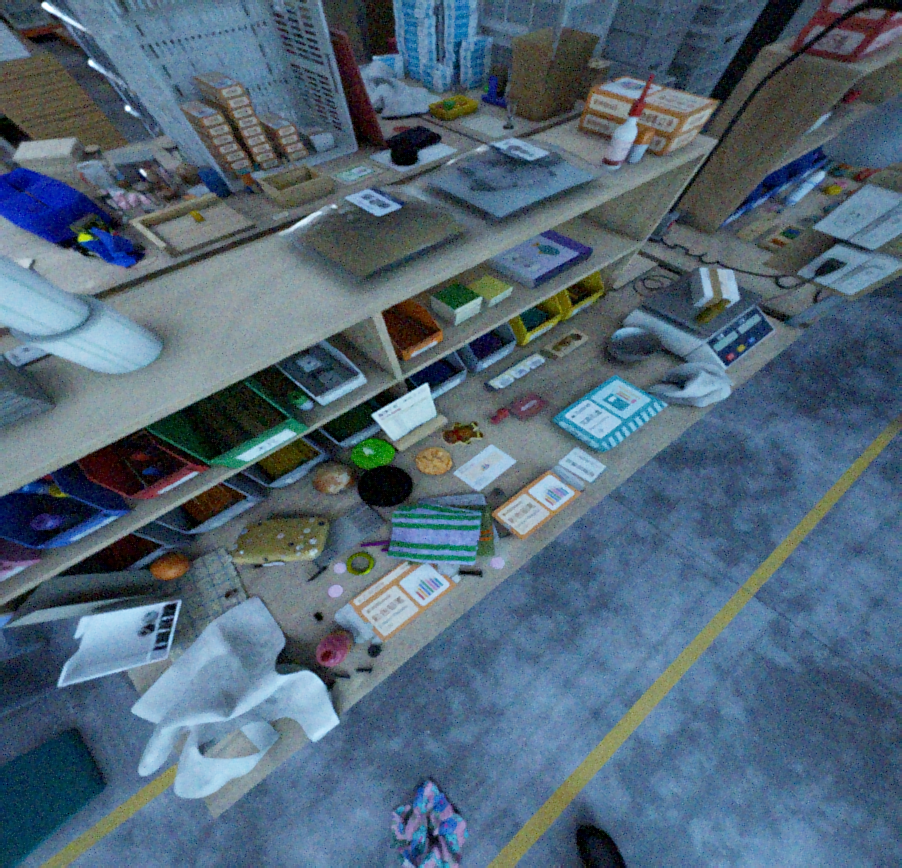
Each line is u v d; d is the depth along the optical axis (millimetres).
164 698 503
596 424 672
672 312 728
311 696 497
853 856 937
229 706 444
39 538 406
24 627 1201
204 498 614
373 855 942
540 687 1115
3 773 884
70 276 996
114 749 1048
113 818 977
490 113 1477
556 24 1359
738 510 1384
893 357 1747
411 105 1435
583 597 1238
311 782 1011
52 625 1203
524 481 668
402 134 1332
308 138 1275
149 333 324
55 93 1796
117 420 296
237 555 531
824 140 910
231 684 470
